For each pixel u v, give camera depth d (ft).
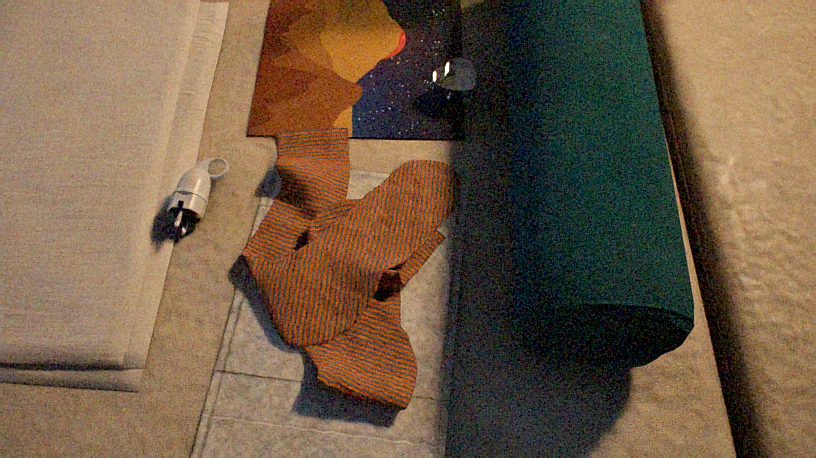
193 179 1.828
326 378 1.563
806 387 1.636
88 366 1.654
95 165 1.951
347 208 1.834
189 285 1.775
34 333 1.687
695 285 1.788
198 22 2.265
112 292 1.745
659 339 1.494
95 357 1.657
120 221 1.854
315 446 1.557
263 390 1.624
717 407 1.618
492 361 1.670
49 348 1.668
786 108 2.085
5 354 1.659
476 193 1.923
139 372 1.651
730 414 1.729
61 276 1.768
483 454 1.556
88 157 1.966
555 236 1.459
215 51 2.195
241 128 2.042
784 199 1.914
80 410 1.606
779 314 1.734
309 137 2.007
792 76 2.153
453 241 1.834
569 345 1.512
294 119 2.052
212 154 1.992
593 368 1.661
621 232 1.426
